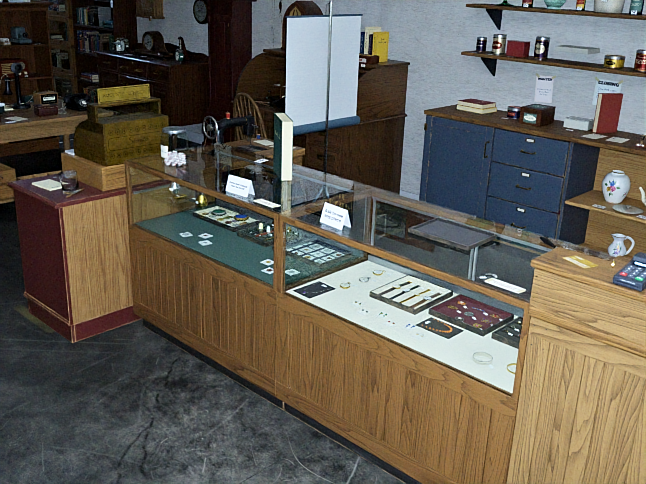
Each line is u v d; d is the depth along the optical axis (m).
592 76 4.823
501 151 4.894
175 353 3.679
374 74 5.461
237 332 3.273
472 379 2.408
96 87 8.869
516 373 2.276
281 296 2.989
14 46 6.953
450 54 5.532
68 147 6.005
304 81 4.752
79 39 8.694
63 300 3.687
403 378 2.627
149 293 3.731
